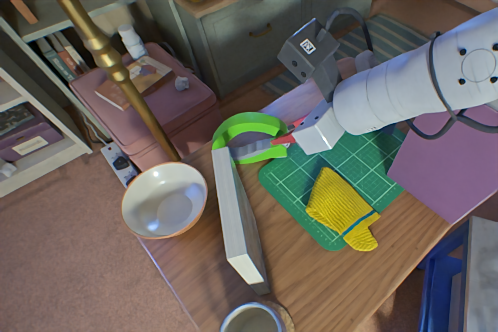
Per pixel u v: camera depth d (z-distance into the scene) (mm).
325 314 431
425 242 486
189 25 1115
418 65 267
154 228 482
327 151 576
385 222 504
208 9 1030
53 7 952
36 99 978
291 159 567
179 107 862
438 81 256
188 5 1034
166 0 1077
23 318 909
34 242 1031
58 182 1155
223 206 292
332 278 458
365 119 341
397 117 323
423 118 397
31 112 1115
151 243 486
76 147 1175
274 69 1485
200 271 463
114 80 514
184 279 457
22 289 952
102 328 893
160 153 897
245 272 317
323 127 366
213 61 1209
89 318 907
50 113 1027
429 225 501
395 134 597
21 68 1169
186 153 978
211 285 453
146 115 603
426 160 446
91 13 946
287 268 466
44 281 964
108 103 864
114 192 1131
